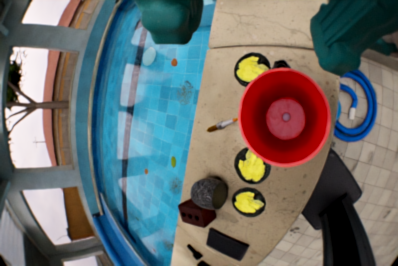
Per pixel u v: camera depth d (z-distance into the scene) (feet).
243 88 0.818
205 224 0.805
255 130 0.576
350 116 1.726
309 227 2.127
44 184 3.991
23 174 2.723
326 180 1.635
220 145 0.922
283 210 0.617
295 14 0.546
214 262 0.900
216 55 0.940
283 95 0.618
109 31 5.360
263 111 0.676
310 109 0.479
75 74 5.176
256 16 0.721
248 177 0.779
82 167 6.350
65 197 9.940
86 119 6.302
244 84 0.811
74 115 5.645
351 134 1.720
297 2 0.512
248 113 0.551
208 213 0.866
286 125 0.632
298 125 0.591
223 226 0.876
